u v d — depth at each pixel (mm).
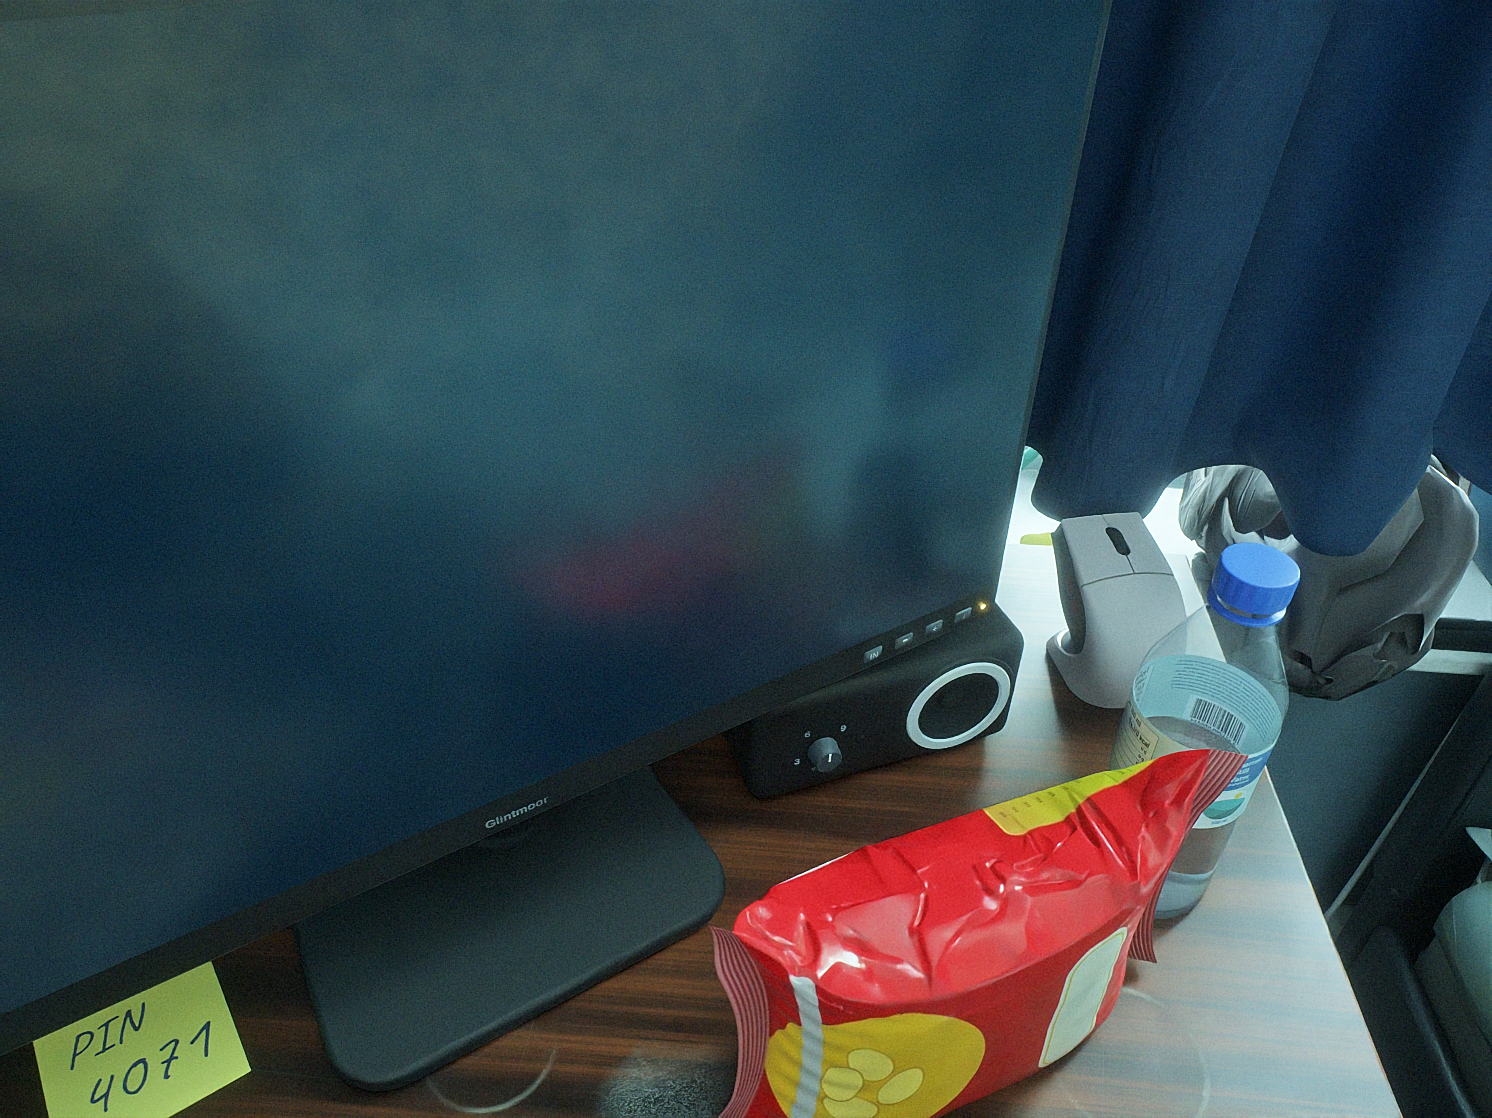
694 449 432
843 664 562
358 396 347
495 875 587
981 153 429
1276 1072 528
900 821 636
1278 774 1093
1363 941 1054
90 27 265
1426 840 964
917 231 433
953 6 387
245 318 317
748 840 624
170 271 301
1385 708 1027
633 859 596
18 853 371
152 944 421
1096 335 692
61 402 304
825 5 361
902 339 460
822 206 402
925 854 465
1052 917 449
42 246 283
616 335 385
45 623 334
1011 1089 519
